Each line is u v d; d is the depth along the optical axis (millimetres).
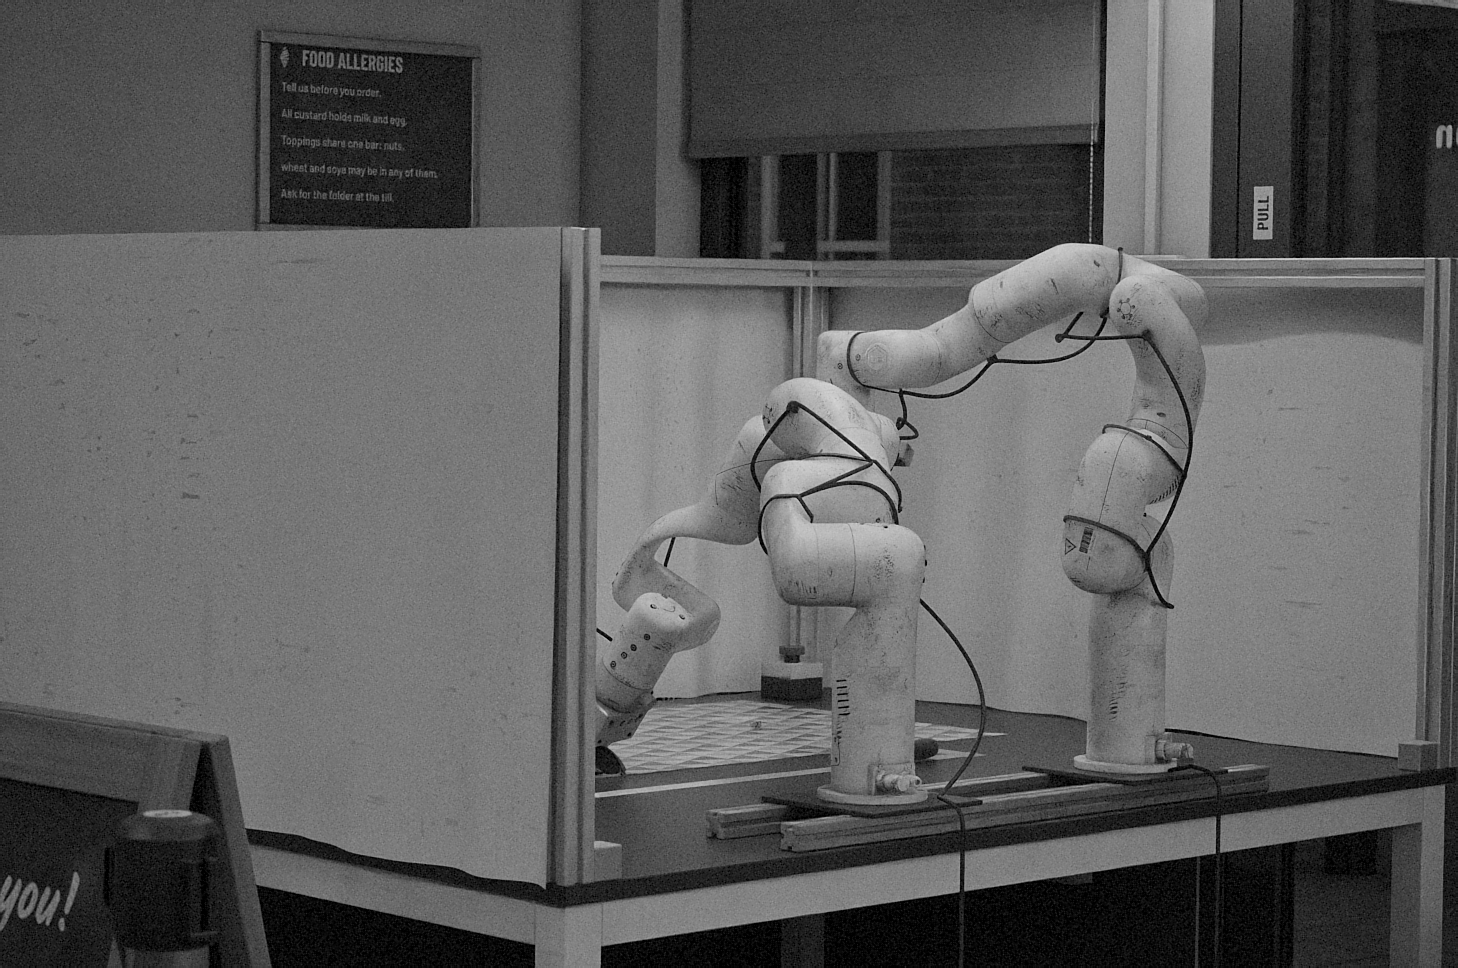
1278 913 4992
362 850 3760
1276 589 4844
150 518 4049
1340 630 4774
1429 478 4595
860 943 5595
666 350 5324
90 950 3002
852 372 4420
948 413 5298
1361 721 4763
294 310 3854
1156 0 5085
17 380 4265
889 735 3943
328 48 5680
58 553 4225
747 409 5431
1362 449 4743
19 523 4273
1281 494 4837
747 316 5423
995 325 4325
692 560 5347
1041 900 5307
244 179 5585
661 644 4331
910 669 3960
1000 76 5400
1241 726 4901
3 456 4288
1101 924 5220
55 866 3062
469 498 3627
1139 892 5164
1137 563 4192
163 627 4047
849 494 4010
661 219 5927
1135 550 4176
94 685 4152
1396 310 4699
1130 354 5029
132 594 4070
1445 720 4598
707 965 5579
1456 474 4594
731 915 3740
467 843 3648
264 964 3031
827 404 4124
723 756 4630
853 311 5451
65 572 4205
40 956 3050
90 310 4143
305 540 3855
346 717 3790
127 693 4084
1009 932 5357
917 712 5186
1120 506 4159
